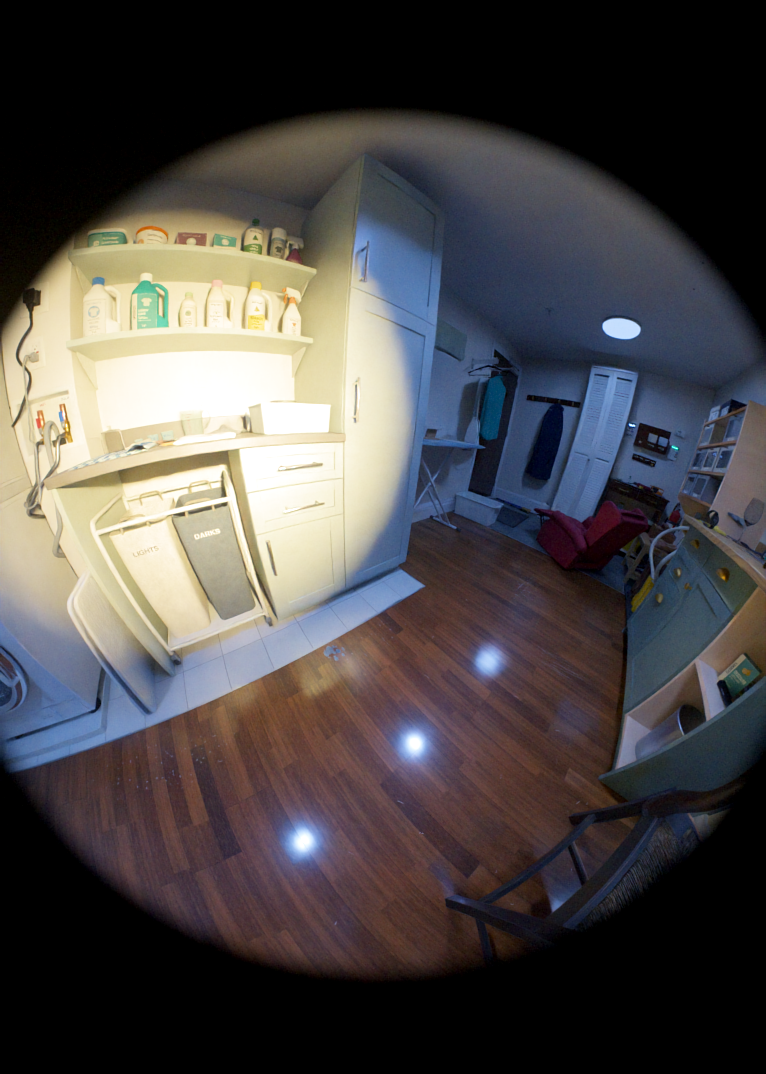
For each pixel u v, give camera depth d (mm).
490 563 1761
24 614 286
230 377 858
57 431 378
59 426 389
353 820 444
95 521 445
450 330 1213
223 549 803
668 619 628
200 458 943
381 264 554
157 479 838
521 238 595
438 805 487
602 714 680
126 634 575
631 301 667
